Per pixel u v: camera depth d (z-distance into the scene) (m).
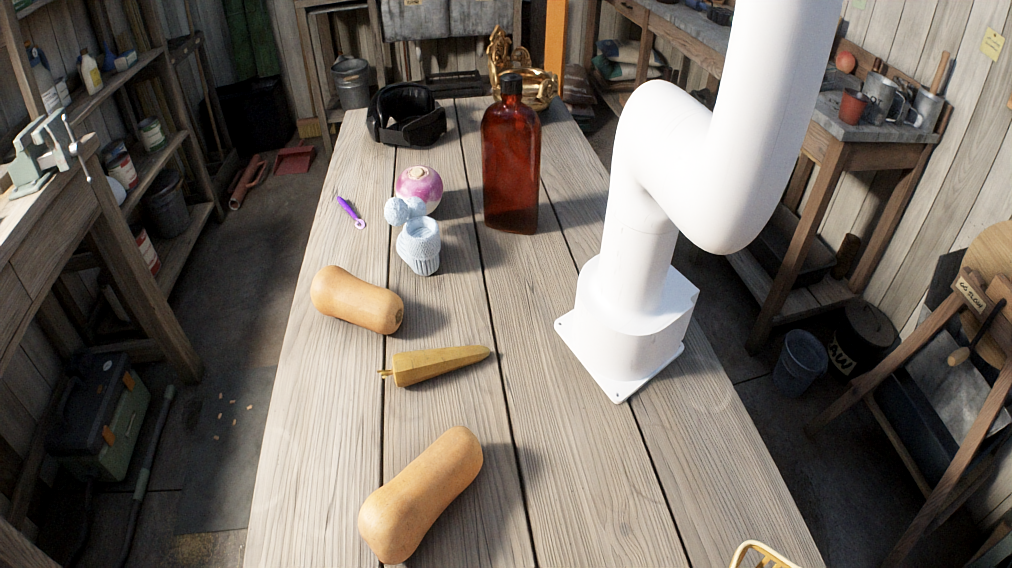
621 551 0.361
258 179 2.299
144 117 1.823
